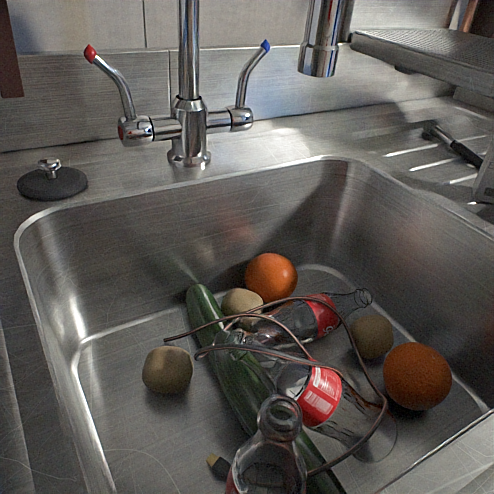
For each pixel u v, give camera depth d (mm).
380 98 738
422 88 779
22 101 463
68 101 487
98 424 402
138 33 508
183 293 529
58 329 430
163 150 514
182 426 407
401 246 513
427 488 216
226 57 555
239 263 554
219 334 406
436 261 476
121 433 397
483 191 482
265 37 593
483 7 765
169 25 521
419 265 496
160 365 416
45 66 456
